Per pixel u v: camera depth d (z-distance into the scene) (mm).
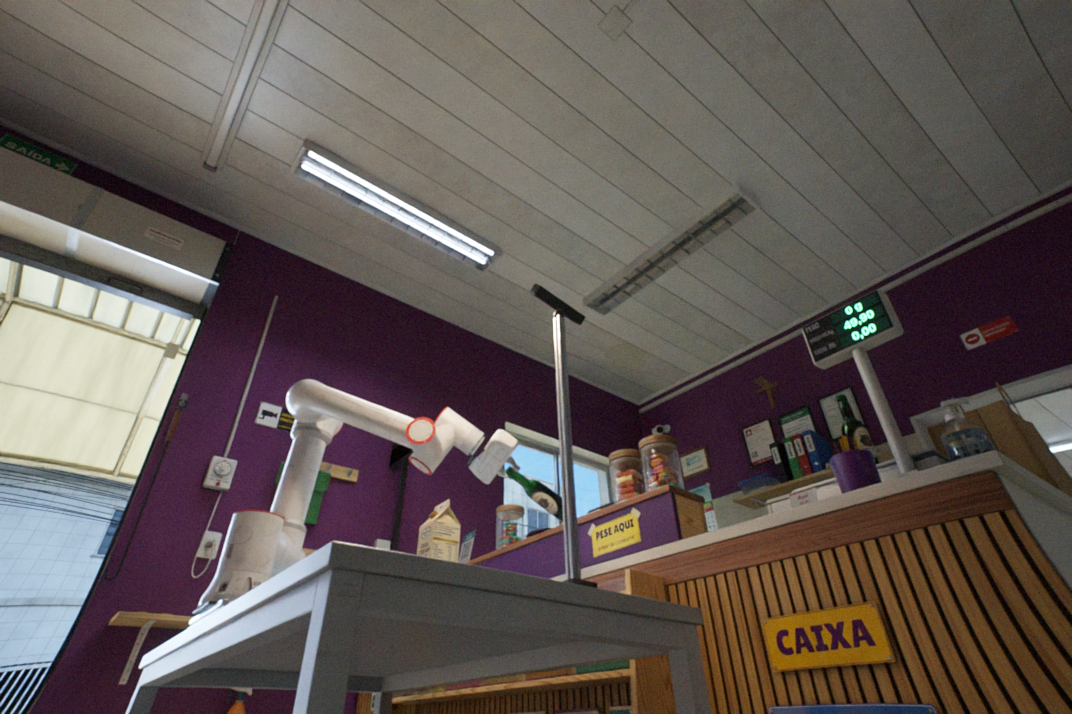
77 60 2606
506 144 2953
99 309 3905
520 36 2509
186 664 1198
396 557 777
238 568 1275
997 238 3381
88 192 2700
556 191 3204
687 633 1088
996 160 3092
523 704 1711
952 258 3533
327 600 707
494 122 2850
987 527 989
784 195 3259
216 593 1231
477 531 3492
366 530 3053
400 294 3934
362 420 1511
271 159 3022
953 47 2595
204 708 2304
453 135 2907
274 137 2914
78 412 3998
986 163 3104
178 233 2889
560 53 2572
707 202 3291
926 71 2674
